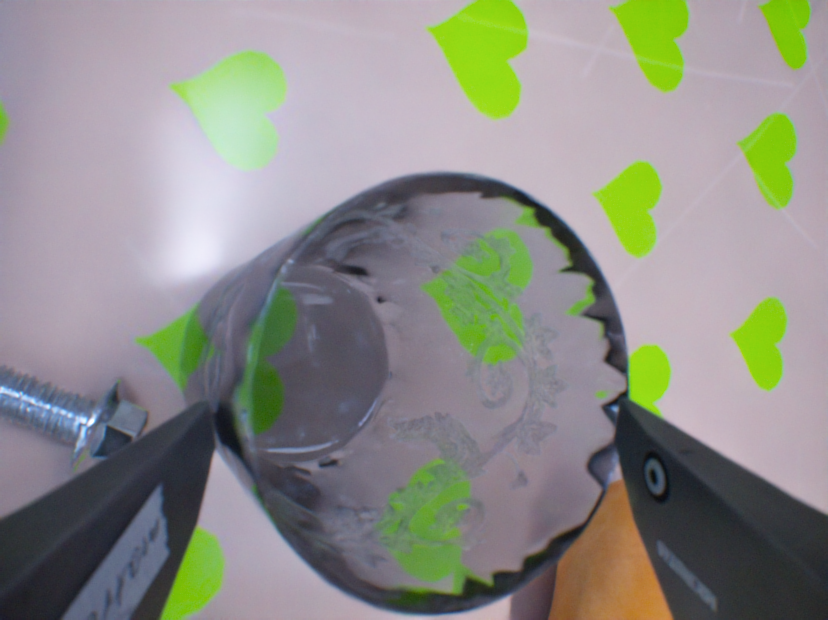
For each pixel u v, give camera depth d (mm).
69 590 82
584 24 251
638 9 264
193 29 188
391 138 214
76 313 173
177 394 183
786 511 86
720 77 284
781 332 298
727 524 88
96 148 176
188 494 112
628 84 260
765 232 294
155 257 182
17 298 167
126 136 179
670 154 269
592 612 196
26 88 169
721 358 280
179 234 185
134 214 180
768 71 298
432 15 222
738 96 289
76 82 174
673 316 268
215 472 187
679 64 273
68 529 82
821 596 72
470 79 228
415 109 218
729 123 286
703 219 277
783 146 302
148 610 101
